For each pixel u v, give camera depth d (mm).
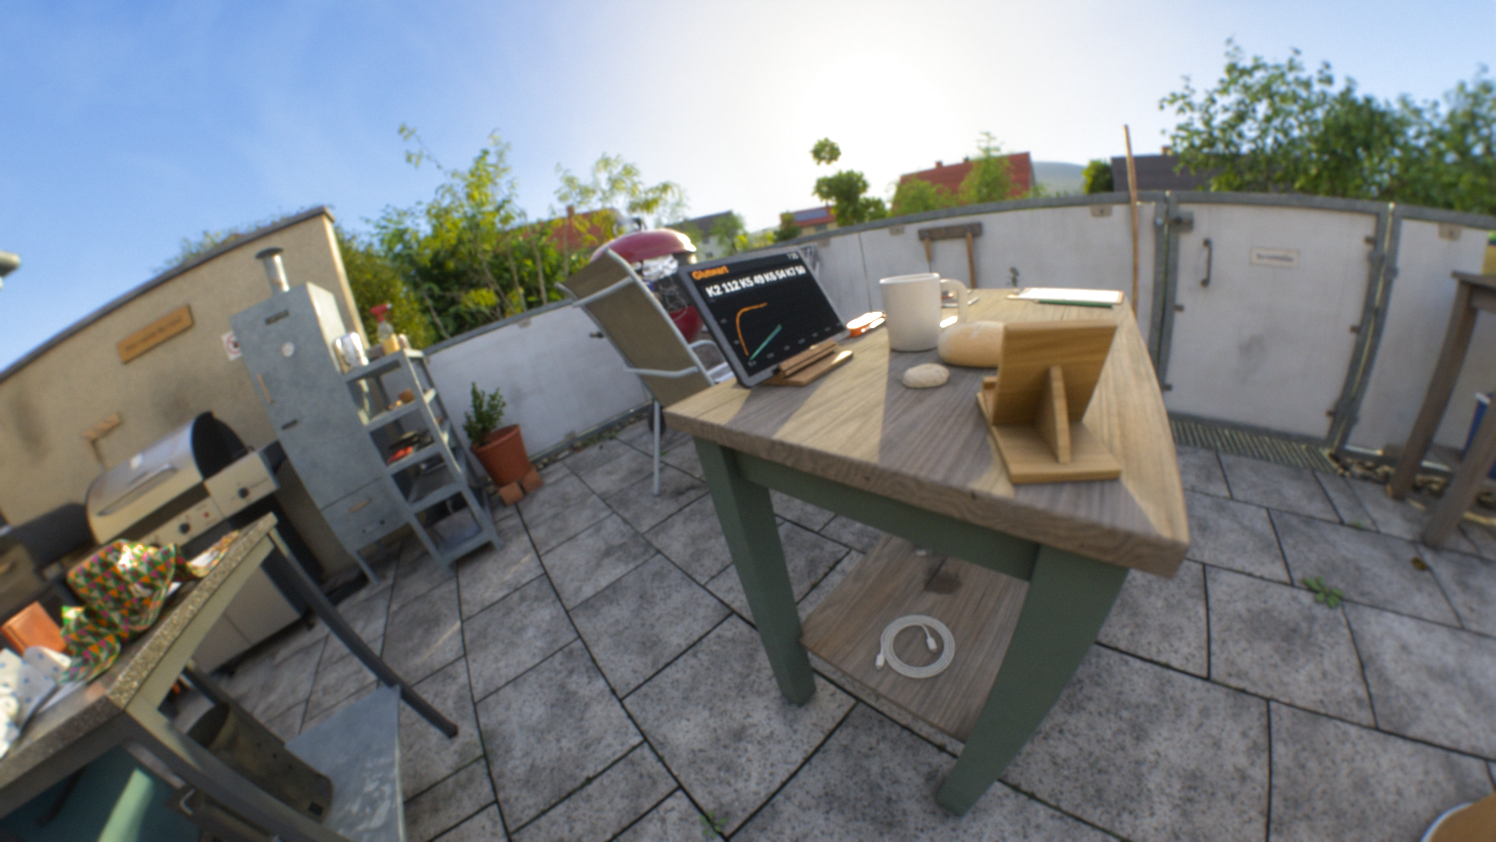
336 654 946
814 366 475
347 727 467
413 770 579
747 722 708
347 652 960
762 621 610
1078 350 181
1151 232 951
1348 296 430
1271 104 1851
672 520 1511
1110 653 580
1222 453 921
